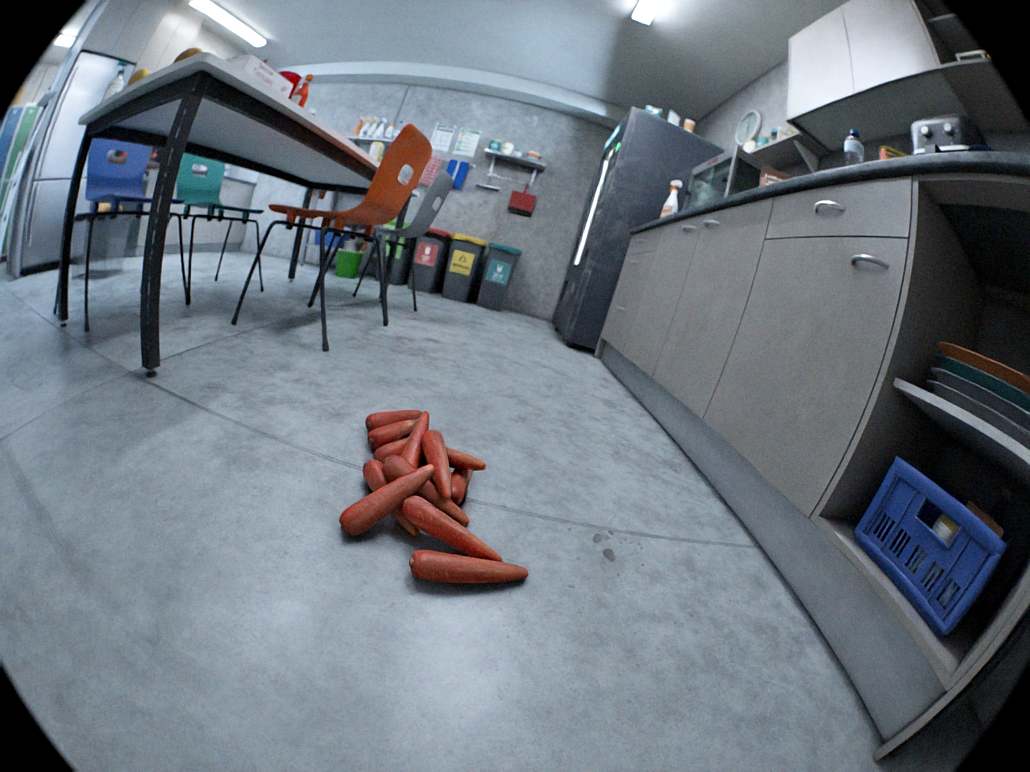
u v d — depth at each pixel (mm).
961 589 140
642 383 1582
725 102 1924
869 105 506
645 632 387
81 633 89
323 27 1732
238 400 611
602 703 278
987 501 245
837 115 690
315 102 2816
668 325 1340
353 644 278
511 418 968
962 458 364
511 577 418
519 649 333
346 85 2771
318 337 1144
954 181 170
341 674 241
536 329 2830
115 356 524
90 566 157
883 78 337
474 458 576
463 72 2612
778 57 1102
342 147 1009
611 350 2157
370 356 1114
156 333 519
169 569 237
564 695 284
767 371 723
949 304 327
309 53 2184
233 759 107
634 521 645
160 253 462
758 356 767
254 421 570
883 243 381
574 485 722
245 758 115
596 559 517
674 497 779
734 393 839
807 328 603
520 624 369
